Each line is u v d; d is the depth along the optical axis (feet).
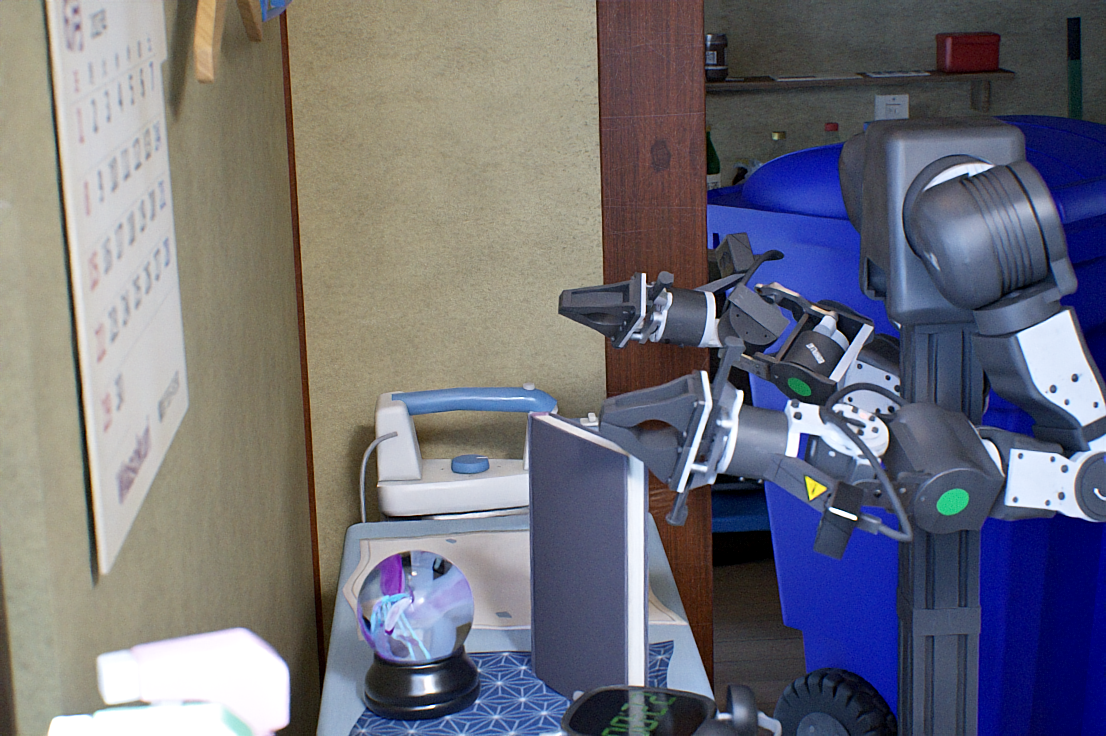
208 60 4.523
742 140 15.521
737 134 15.509
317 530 8.446
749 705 5.174
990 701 9.973
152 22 4.338
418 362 8.312
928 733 6.248
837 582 10.490
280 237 7.571
